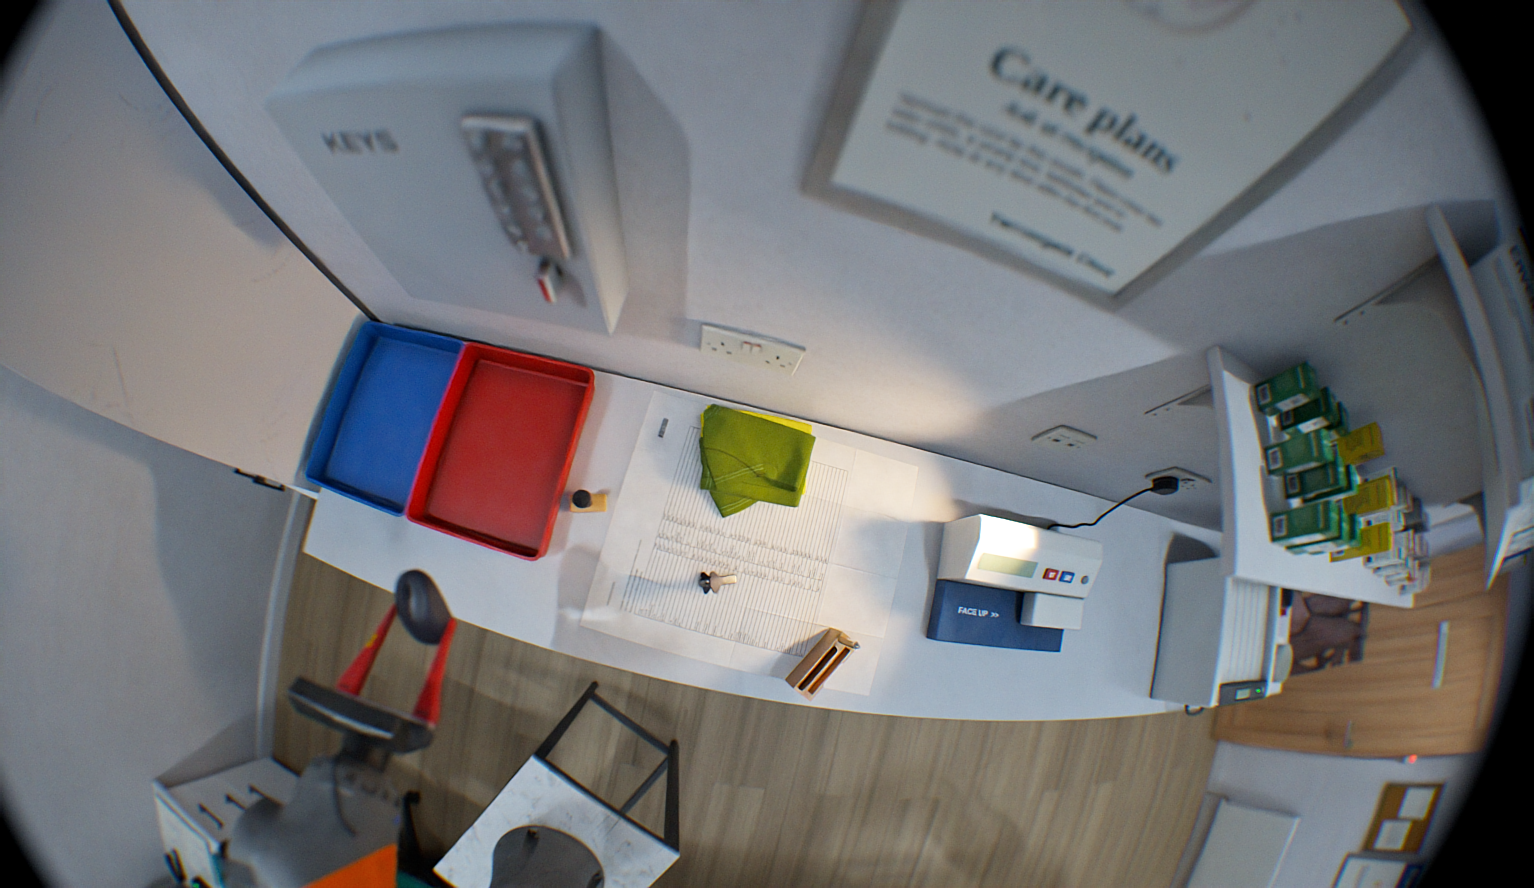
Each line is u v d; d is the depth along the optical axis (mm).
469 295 542
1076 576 750
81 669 395
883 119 296
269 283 555
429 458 771
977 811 1498
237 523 1171
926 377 668
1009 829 1475
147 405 355
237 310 501
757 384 833
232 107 294
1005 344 536
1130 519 921
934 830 1469
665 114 341
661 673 760
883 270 475
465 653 1510
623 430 863
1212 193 228
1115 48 175
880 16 216
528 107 260
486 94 249
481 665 1506
